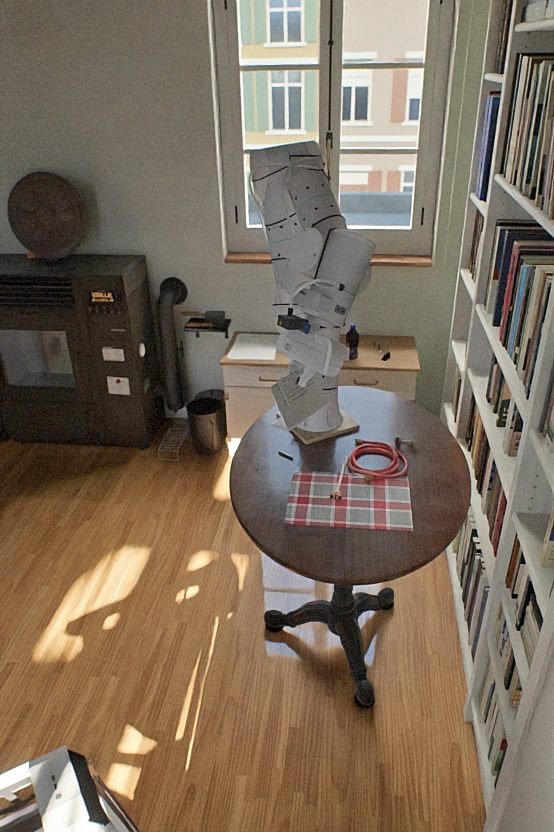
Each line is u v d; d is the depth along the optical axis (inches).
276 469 70.01
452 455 71.78
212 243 120.09
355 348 113.65
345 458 70.94
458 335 100.29
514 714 58.78
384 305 122.32
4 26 105.19
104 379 119.38
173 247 121.37
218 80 108.57
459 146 106.57
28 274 110.17
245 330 128.41
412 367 111.69
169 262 122.99
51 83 108.94
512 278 66.02
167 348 122.89
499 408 71.26
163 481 119.51
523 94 63.21
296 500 64.99
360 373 113.39
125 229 120.66
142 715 76.93
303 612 84.42
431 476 68.32
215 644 86.16
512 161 66.58
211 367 133.62
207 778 70.00
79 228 111.77
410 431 76.48
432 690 79.25
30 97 110.50
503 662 63.14
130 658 84.34
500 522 68.03
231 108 110.66
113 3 101.71
